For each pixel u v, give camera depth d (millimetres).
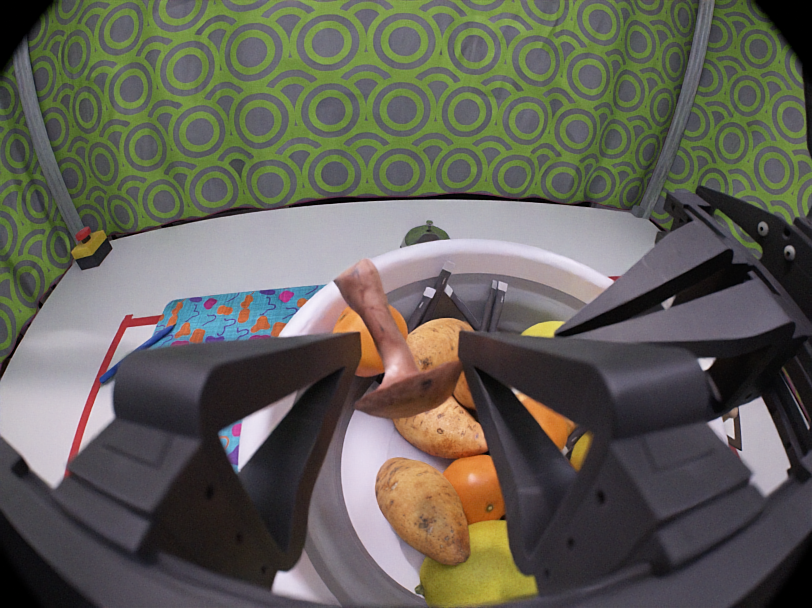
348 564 148
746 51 219
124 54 276
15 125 201
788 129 211
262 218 555
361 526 205
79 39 198
